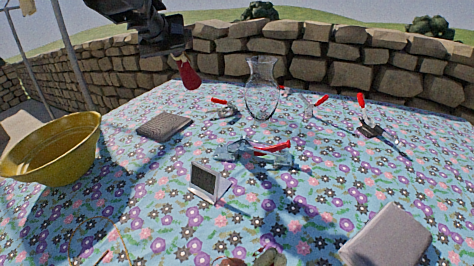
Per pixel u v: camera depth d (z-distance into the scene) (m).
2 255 0.227
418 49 0.686
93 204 0.374
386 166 0.451
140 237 0.317
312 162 0.487
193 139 0.599
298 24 0.885
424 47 0.664
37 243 0.270
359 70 0.850
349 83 0.910
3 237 0.260
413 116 0.681
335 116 0.697
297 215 0.356
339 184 0.416
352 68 0.857
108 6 0.214
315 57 0.961
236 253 0.297
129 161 0.510
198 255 0.293
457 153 0.459
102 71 1.752
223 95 0.910
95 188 0.417
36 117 2.608
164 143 0.585
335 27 0.923
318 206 0.370
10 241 0.257
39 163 0.422
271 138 0.590
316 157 0.503
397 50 0.778
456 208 0.305
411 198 0.354
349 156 0.498
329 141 0.563
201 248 0.305
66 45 0.911
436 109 0.769
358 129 0.602
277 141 0.575
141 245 0.303
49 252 0.260
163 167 0.489
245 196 0.405
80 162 0.410
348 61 0.896
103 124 0.713
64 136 0.506
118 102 1.843
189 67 0.496
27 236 0.277
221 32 1.076
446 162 0.433
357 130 0.608
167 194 0.411
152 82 1.494
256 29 0.967
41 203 0.358
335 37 0.818
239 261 0.157
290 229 0.331
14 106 3.355
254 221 0.351
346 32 0.784
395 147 0.516
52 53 2.095
